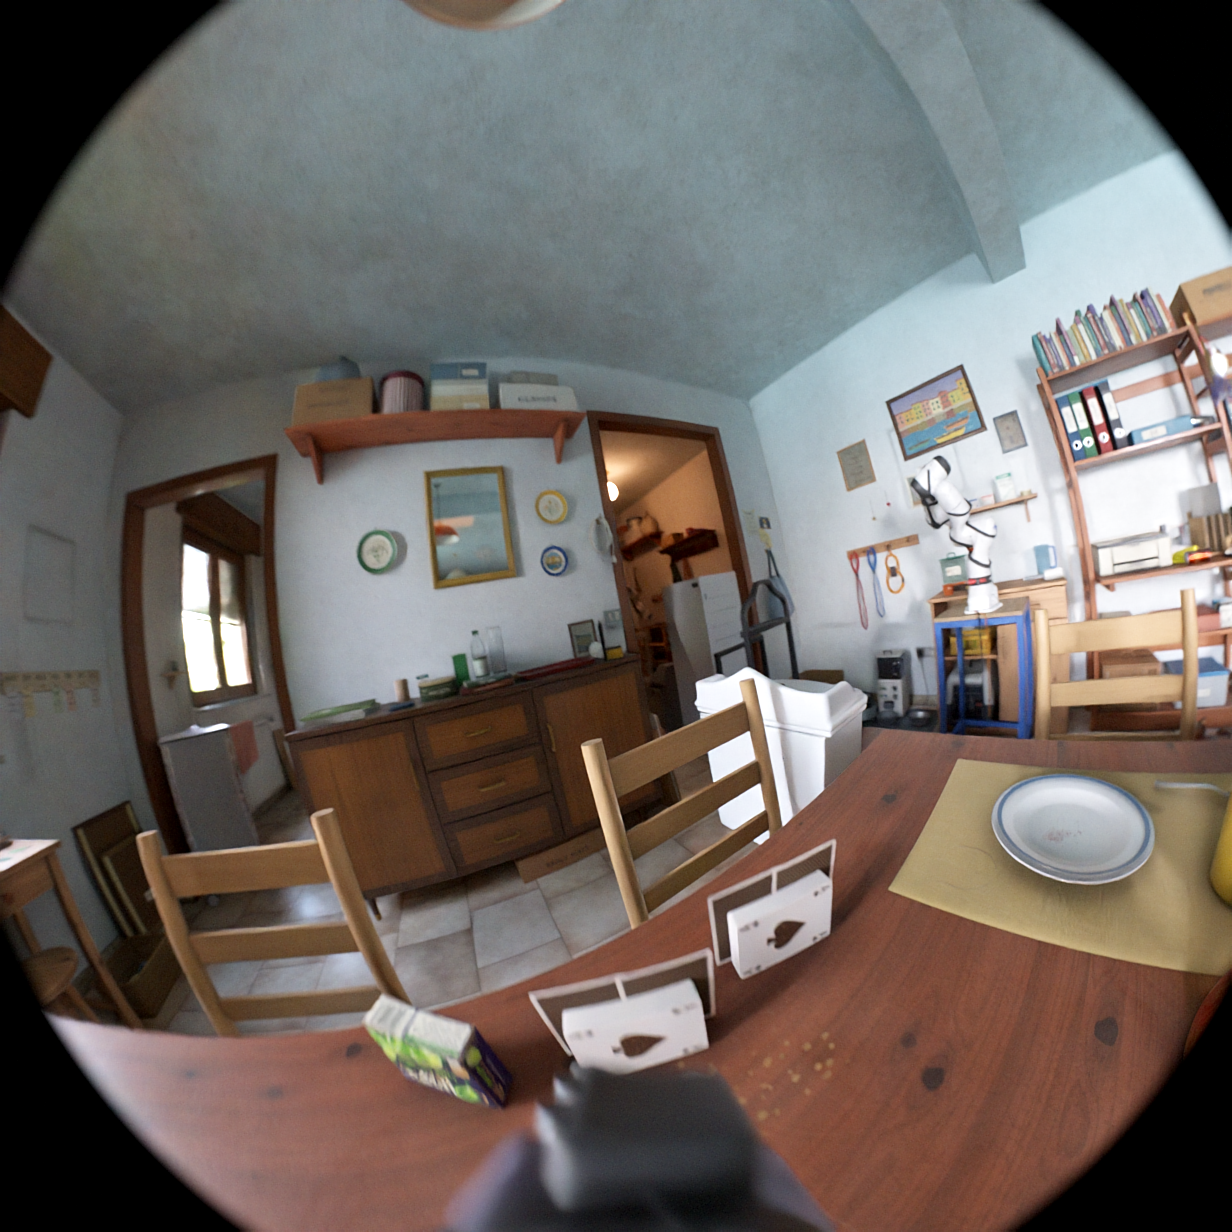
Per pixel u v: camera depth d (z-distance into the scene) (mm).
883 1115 62
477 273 1261
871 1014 129
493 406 1884
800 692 631
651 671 4996
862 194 917
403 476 1617
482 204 917
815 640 2854
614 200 1038
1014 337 1042
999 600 1177
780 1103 94
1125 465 682
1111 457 674
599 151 798
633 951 251
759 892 221
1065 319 735
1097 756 198
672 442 3755
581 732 1501
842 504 2431
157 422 823
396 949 874
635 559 6005
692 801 556
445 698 1343
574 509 2079
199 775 931
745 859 348
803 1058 119
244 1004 165
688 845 1432
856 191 909
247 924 753
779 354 2331
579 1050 133
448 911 1122
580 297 1595
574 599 2027
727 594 2622
